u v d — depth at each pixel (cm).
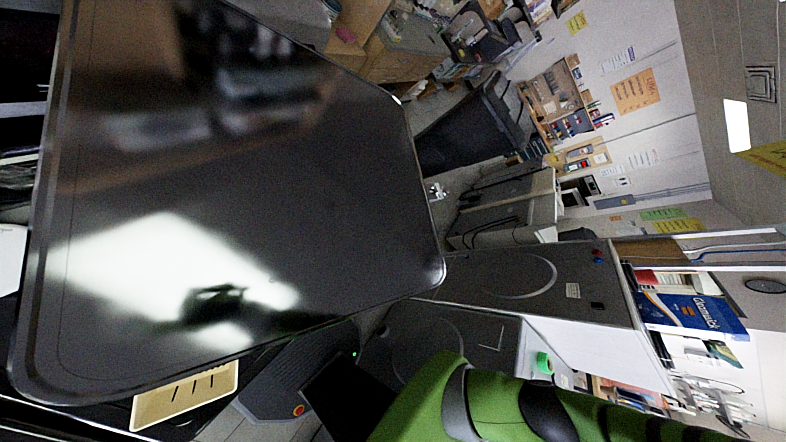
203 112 15.2
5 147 27.1
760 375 307.9
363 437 63.2
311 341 101.7
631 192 495.5
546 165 284.8
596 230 526.7
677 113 372.4
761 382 317.3
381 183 25.1
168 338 11.1
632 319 77.5
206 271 12.8
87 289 9.9
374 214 23.0
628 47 343.0
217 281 13.0
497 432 40.2
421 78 193.7
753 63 220.2
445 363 53.1
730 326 72.7
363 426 66.4
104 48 12.7
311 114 21.4
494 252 156.8
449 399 45.4
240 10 19.4
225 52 17.5
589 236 237.4
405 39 125.1
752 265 95.6
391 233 23.8
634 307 83.7
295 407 90.4
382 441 39.0
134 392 9.8
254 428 98.5
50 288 9.3
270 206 16.3
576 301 93.9
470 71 321.3
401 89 214.9
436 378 48.6
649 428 27.9
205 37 16.8
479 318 114.3
